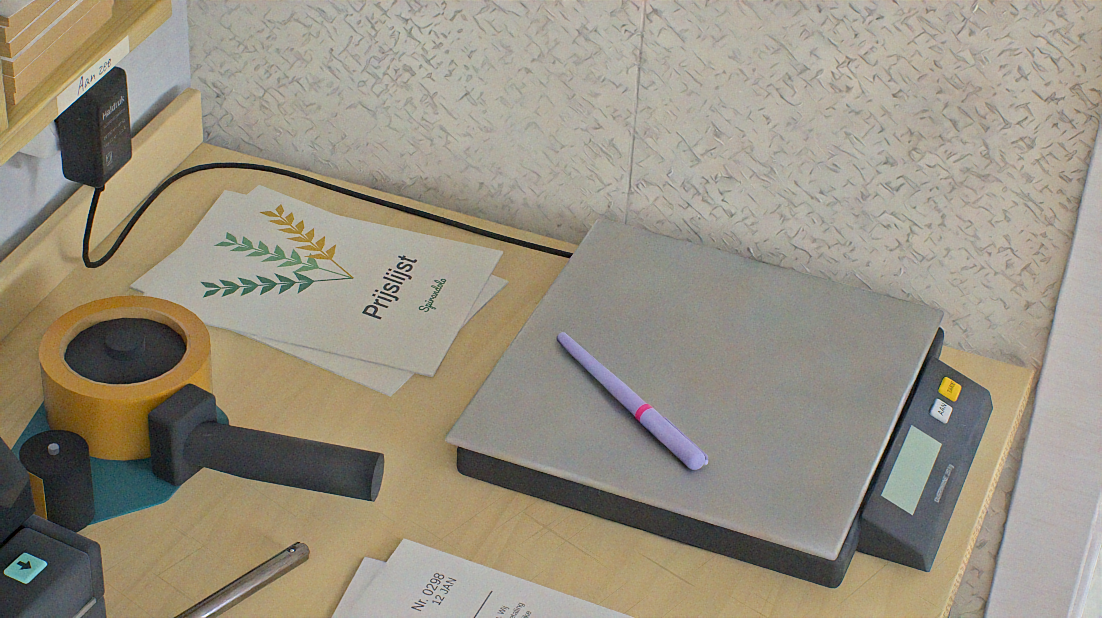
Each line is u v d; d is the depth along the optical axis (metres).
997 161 1.438
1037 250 1.463
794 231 1.528
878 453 1.349
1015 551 1.593
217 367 1.441
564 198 1.587
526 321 1.436
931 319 1.460
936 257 1.496
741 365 1.410
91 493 1.306
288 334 1.467
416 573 1.296
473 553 1.315
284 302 1.494
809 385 1.398
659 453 1.338
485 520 1.338
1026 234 1.459
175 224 1.566
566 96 1.537
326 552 1.309
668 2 1.465
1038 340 1.501
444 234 1.574
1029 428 1.530
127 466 1.357
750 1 1.441
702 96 1.495
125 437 1.347
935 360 1.434
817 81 1.455
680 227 1.562
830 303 1.468
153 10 1.200
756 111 1.486
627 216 1.575
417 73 1.575
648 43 1.488
